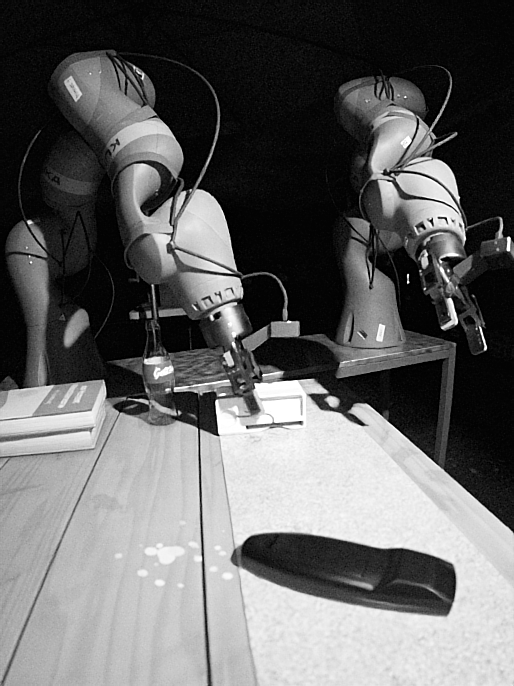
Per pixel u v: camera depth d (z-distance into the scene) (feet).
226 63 6.739
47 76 6.062
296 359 3.539
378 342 3.747
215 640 0.799
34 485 1.489
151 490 1.467
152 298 6.386
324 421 2.019
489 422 6.955
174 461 1.695
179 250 1.738
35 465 1.659
